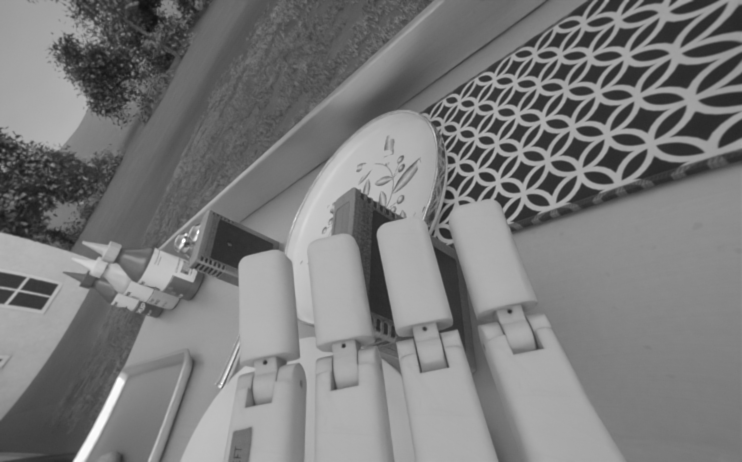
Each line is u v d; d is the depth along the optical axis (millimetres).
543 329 88
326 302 101
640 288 184
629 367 174
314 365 320
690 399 158
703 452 153
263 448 83
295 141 506
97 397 5291
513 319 93
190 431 486
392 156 393
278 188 600
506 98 305
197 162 7660
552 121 261
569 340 197
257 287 106
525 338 89
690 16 225
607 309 190
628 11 255
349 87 423
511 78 311
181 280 699
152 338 820
